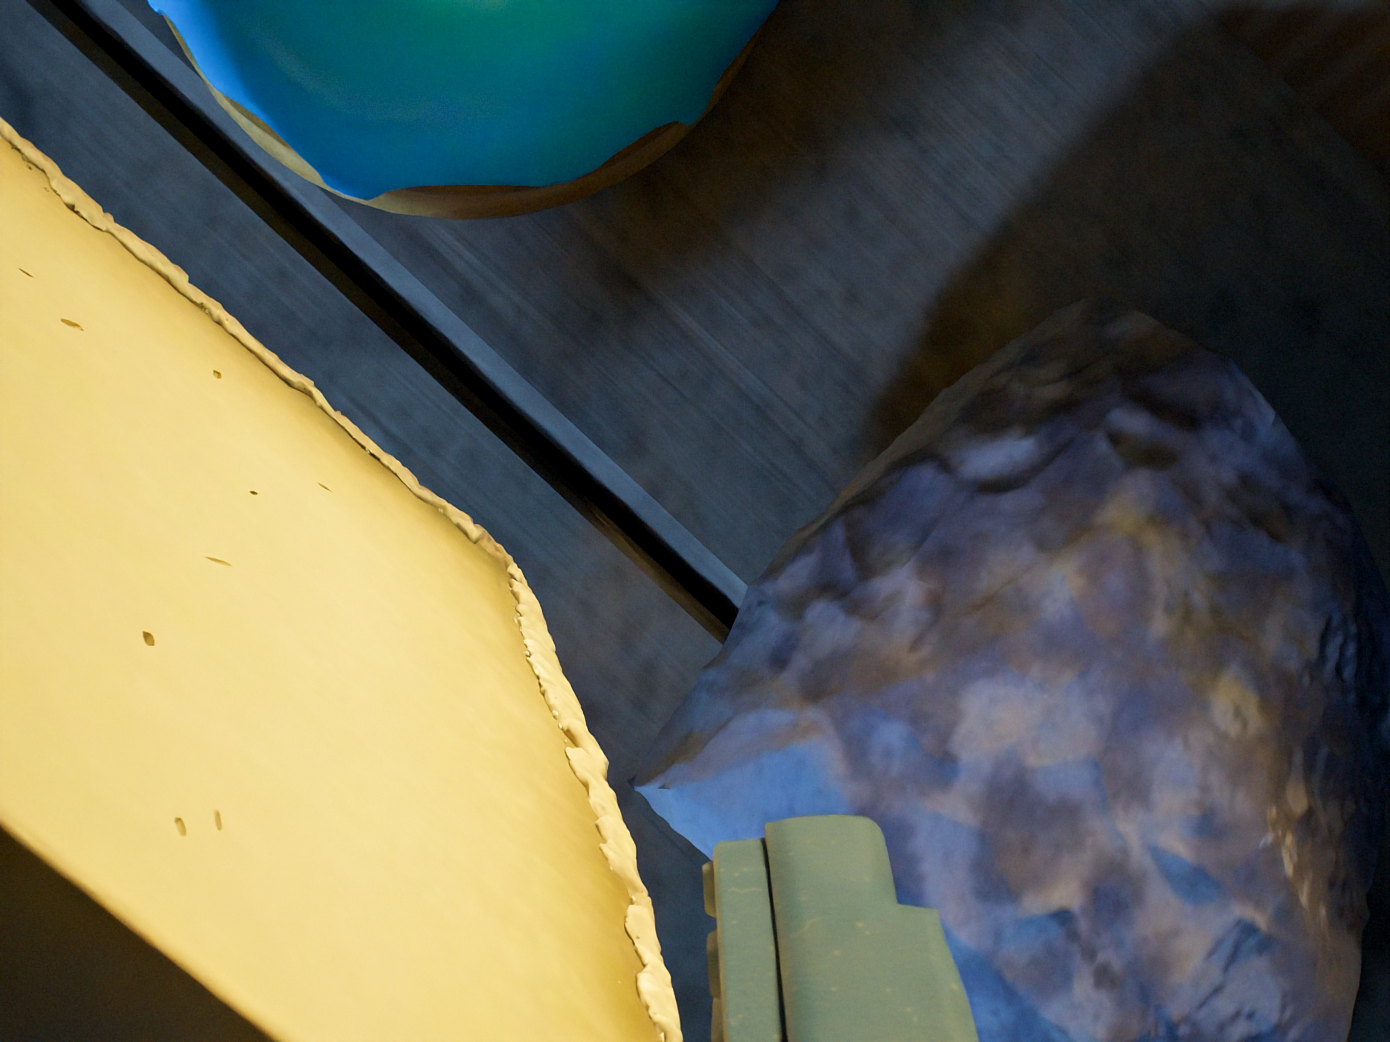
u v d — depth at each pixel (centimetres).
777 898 12.5
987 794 25.5
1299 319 33.8
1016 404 28.0
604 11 28.2
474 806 17.3
